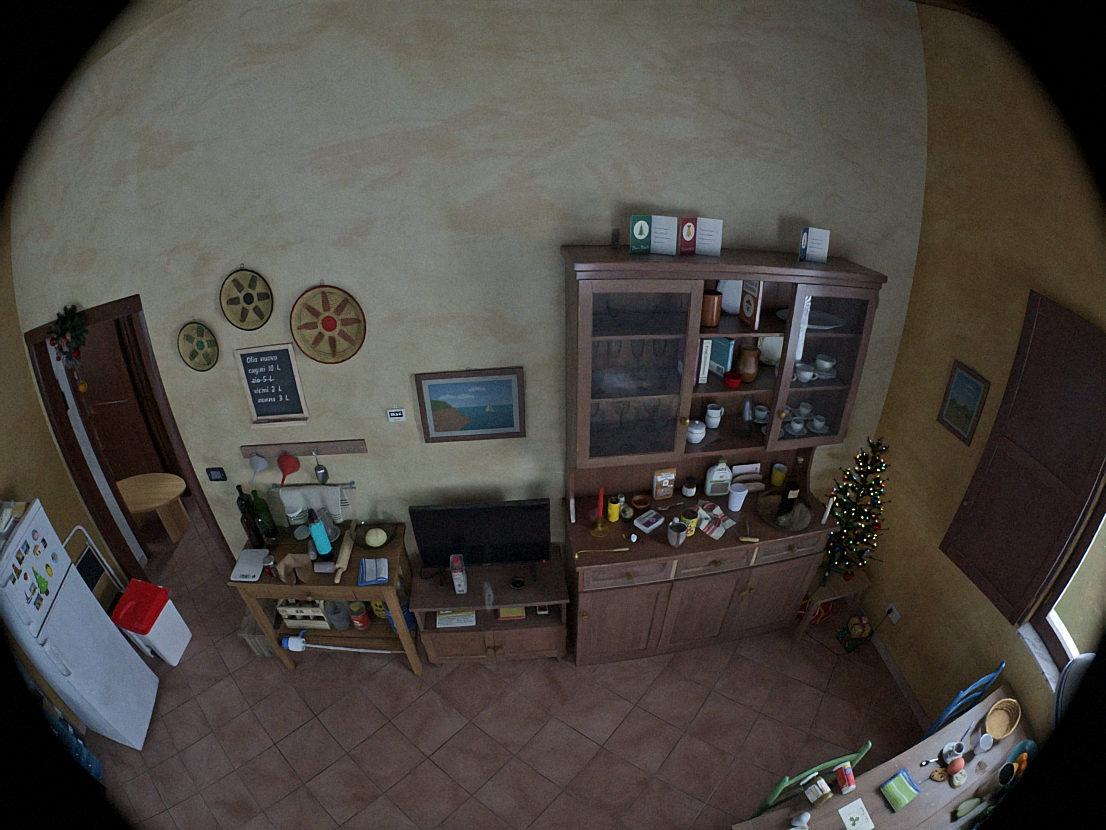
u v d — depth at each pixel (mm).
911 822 863
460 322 1947
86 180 1308
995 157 1262
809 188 1796
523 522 2217
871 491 2109
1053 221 1030
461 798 1776
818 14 1386
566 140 1644
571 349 1865
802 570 2257
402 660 2490
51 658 1085
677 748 1998
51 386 1789
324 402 2039
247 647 2421
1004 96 1030
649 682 2371
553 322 1992
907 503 2206
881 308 2110
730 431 2151
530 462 2306
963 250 1642
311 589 1982
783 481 2428
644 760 1955
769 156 1722
